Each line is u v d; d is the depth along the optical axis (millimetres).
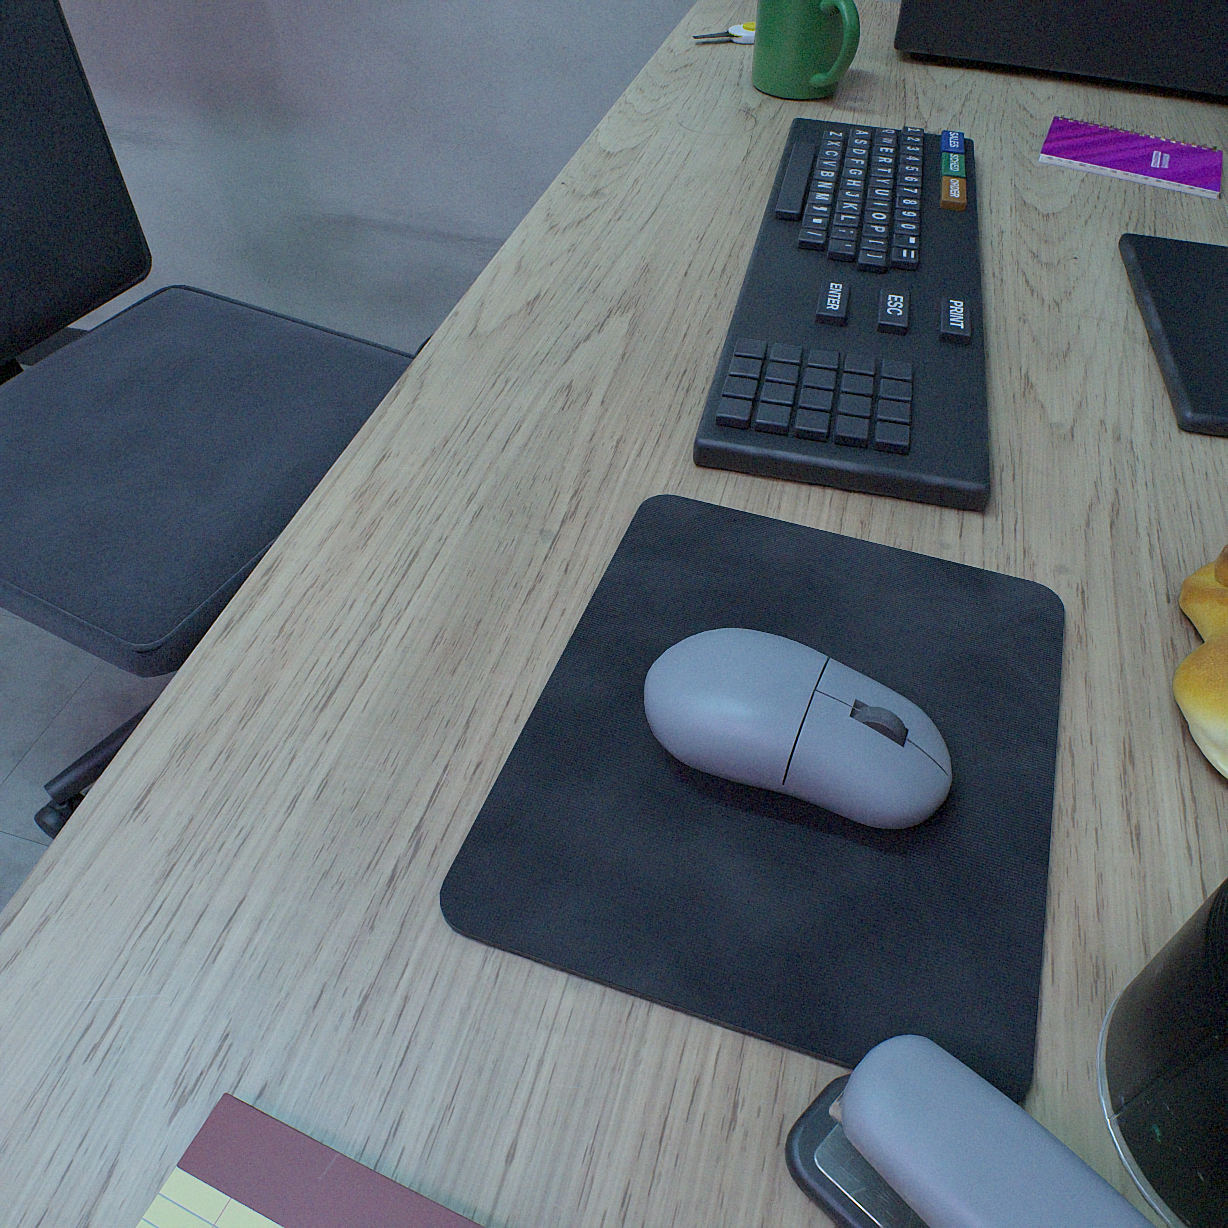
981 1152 224
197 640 813
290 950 316
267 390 1001
